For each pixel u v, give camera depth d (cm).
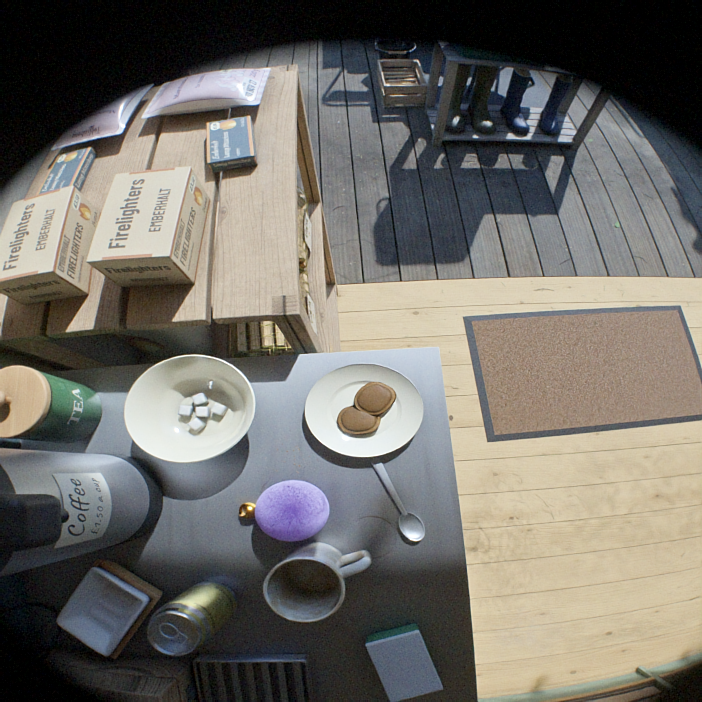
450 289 153.5
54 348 56.2
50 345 55.4
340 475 49.9
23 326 45.6
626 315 151.4
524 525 134.6
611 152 171.9
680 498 136.6
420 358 53.3
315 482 49.7
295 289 46.7
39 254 40.1
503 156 169.1
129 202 41.5
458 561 47.7
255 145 51.5
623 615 127.6
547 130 163.4
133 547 47.7
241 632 45.6
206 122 53.0
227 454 50.3
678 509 135.7
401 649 42.5
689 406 143.6
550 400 143.7
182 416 50.6
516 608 128.5
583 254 157.9
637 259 157.9
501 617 127.8
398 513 48.9
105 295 46.5
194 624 35.5
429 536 48.4
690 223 163.2
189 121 53.2
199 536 48.1
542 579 130.6
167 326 46.8
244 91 50.1
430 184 164.7
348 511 48.9
